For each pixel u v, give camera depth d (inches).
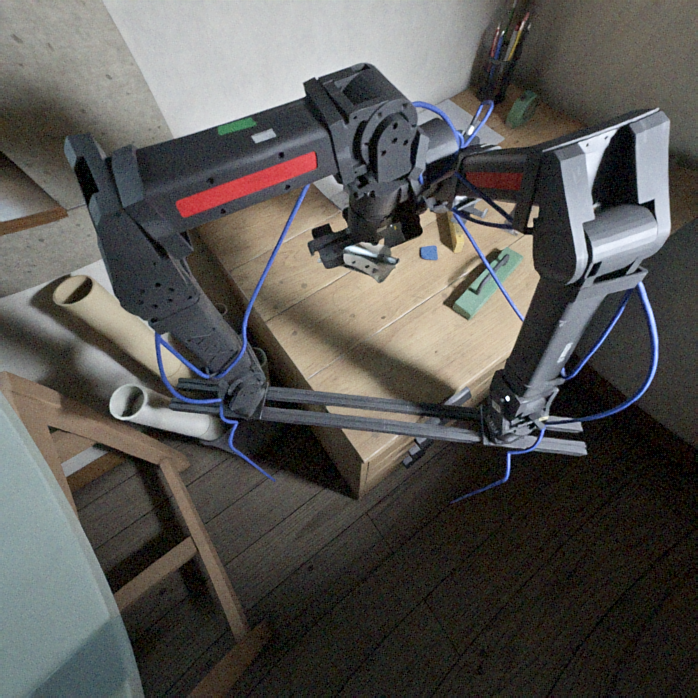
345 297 31.77
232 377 21.68
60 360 38.46
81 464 53.56
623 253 13.30
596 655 48.52
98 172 10.90
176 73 26.93
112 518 55.44
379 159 13.51
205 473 57.96
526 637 48.70
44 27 23.34
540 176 13.42
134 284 12.37
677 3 36.32
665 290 45.26
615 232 13.06
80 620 19.60
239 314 50.02
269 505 55.71
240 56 28.44
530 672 47.55
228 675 34.26
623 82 39.41
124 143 27.86
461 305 30.11
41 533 20.21
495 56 40.33
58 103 25.01
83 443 39.35
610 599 50.62
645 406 56.06
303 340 29.92
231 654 36.28
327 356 29.22
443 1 35.92
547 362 18.01
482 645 48.26
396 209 20.27
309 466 58.13
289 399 26.99
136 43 25.10
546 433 59.92
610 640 49.12
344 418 26.09
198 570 52.17
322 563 52.22
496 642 48.41
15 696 19.07
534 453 58.53
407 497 55.88
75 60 24.31
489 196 17.53
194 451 59.52
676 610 50.77
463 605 49.89
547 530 53.71
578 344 59.64
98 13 23.79
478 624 49.08
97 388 44.34
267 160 11.92
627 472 57.22
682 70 36.98
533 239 14.69
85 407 37.16
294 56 30.66
